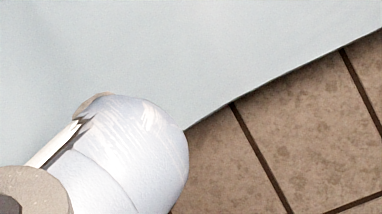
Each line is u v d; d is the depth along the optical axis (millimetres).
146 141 84
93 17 194
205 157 448
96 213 78
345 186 432
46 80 172
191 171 454
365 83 407
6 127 148
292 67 214
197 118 216
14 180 79
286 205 447
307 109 421
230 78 216
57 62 179
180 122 213
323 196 437
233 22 210
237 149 441
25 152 152
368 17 203
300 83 417
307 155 431
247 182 447
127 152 82
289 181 440
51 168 80
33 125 159
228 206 456
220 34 211
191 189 458
